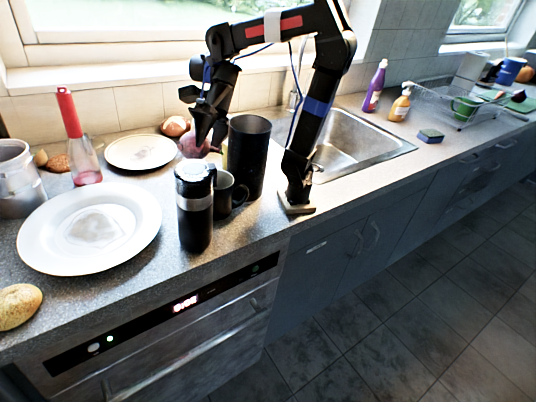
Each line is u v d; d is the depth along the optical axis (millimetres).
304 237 878
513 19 2479
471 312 1633
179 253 616
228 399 1193
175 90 1013
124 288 540
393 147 1170
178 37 1097
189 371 899
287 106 1258
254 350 1131
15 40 842
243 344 1024
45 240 585
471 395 1300
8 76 817
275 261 813
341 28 510
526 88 2028
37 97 808
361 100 1481
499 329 1569
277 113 1236
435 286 1748
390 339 1462
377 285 1710
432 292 1712
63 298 514
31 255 547
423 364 1384
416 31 1570
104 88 888
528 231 2249
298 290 1084
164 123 976
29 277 538
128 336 628
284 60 1264
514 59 2016
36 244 571
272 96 1266
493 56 2260
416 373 1348
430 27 1620
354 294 1645
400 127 1263
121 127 980
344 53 515
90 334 559
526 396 1321
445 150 1133
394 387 1293
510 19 2473
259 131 741
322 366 1330
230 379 1250
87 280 545
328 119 1371
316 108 602
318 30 517
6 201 610
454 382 1335
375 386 1288
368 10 1369
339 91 1490
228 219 711
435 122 1351
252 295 855
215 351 925
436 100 1539
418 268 1844
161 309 641
